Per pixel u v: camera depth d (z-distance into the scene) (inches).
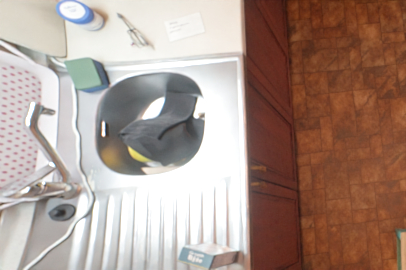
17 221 40.42
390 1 83.75
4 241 39.82
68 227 40.81
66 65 43.05
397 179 75.35
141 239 40.64
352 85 79.58
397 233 62.43
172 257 40.21
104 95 44.04
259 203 48.68
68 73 44.38
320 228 73.28
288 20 82.69
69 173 40.74
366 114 78.24
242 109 43.43
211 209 41.30
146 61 44.59
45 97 43.18
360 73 80.16
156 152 44.66
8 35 41.19
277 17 71.21
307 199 74.46
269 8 65.72
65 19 43.49
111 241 40.61
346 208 74.10
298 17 82.86
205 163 42.25
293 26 82.40
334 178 75.36
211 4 46.24
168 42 45.16
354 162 76.07
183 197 41.62
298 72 80.15
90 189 41.44
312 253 72.30
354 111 78.37
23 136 40.99
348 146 76.77
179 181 41.82
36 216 41.08
